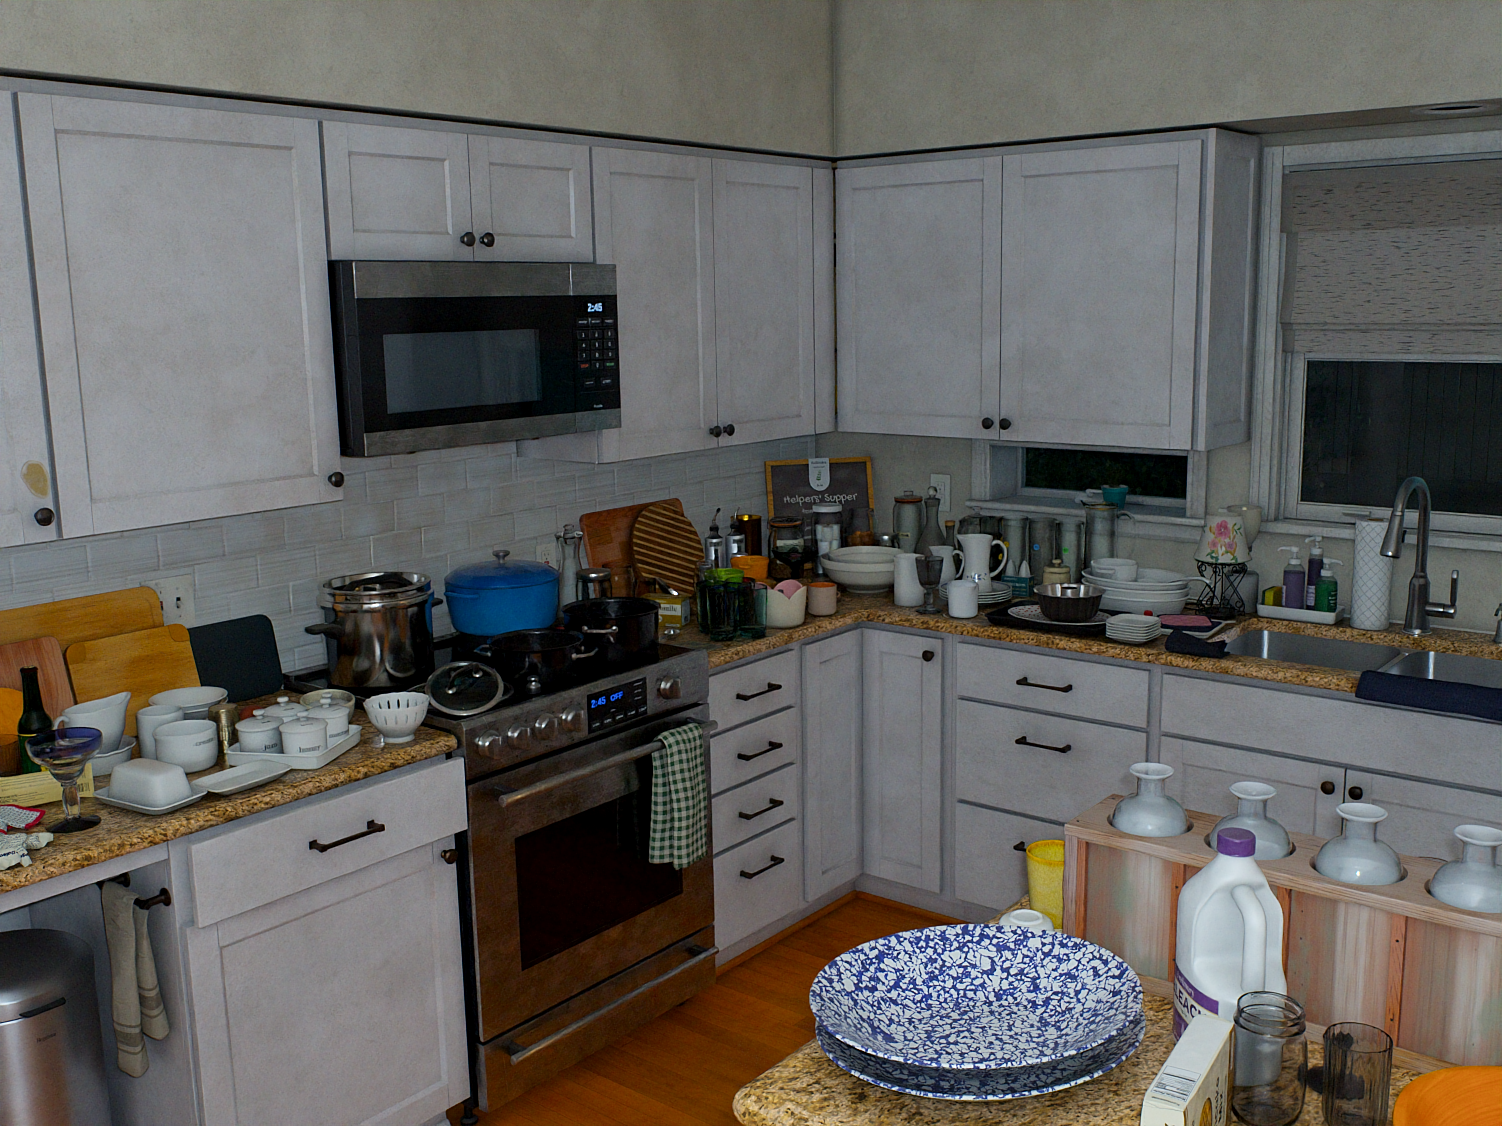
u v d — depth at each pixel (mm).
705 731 3424
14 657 2789
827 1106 1557
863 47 4113
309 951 2731
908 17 4008
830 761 4033
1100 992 1686
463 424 3179
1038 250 3902
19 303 2484
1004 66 3851
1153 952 1798
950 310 4100
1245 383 3872
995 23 3848
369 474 3468
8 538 2509
